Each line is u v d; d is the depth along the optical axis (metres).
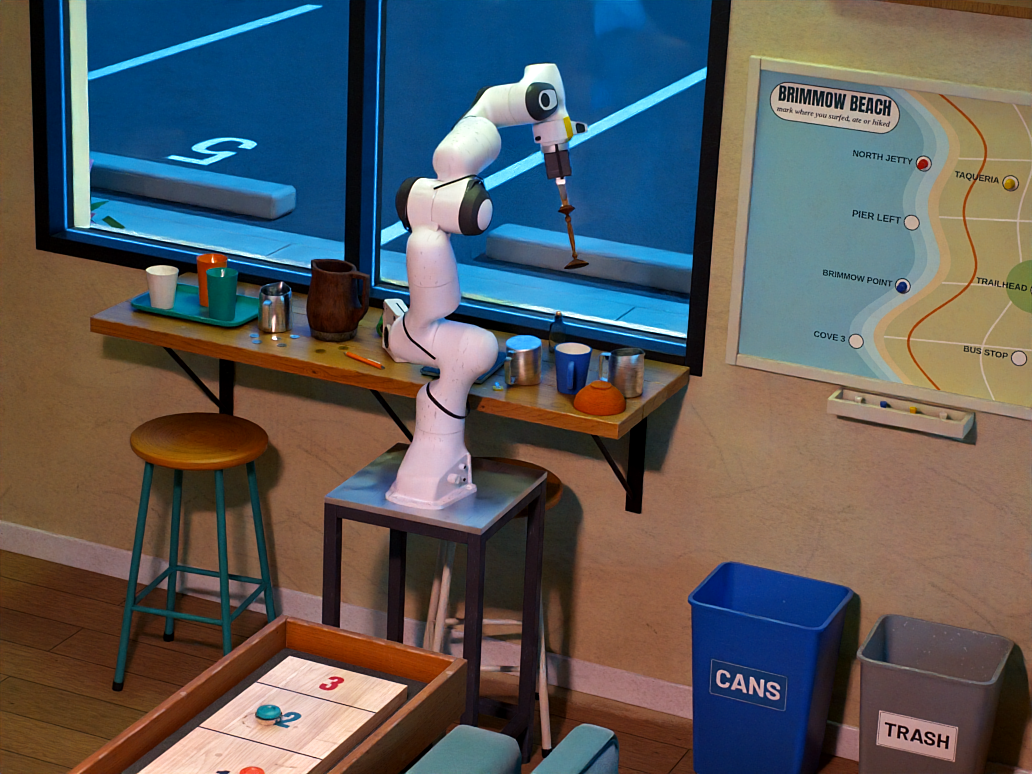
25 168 6.466
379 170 6.126
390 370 5.694
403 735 4.345
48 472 6.735
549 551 6.139
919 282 5.512
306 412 6.322
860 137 5.470
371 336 5.919
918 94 5.386
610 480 6.006
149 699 6.062
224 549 5.932
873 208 5.506
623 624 6.111
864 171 5.489
